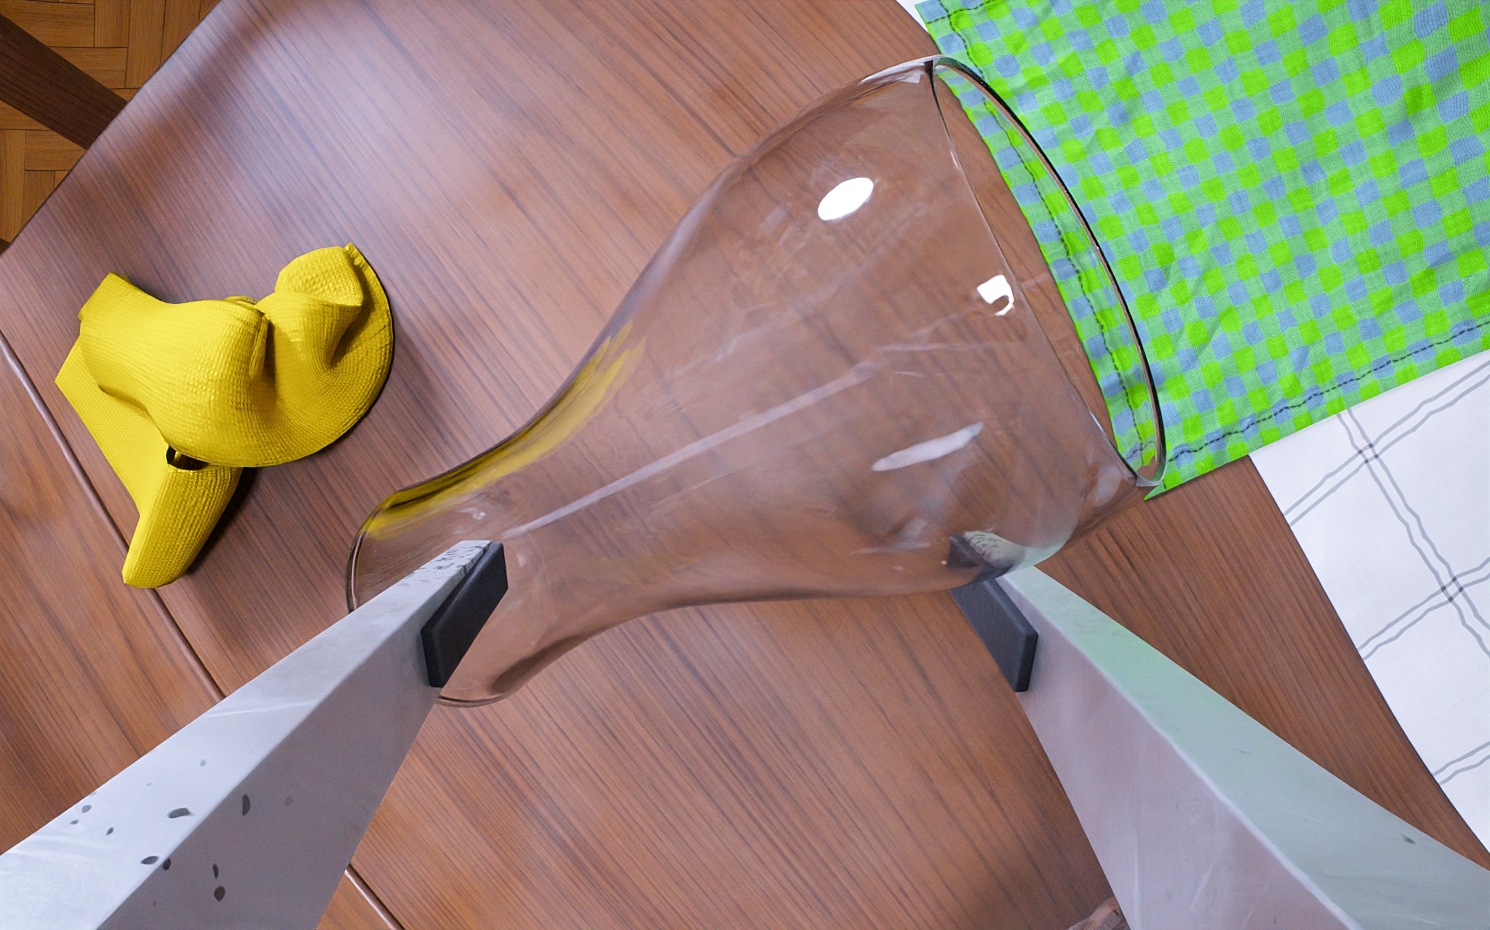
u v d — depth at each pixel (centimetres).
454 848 30.1
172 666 30.8
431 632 9.1
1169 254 23.8
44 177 107.7
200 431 24.0
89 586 30.9
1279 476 24.4
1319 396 23.7
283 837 5.9
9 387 30.3
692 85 25.3
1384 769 25.2
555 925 30.0
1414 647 24.4
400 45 26.2
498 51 25.9
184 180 28.0
